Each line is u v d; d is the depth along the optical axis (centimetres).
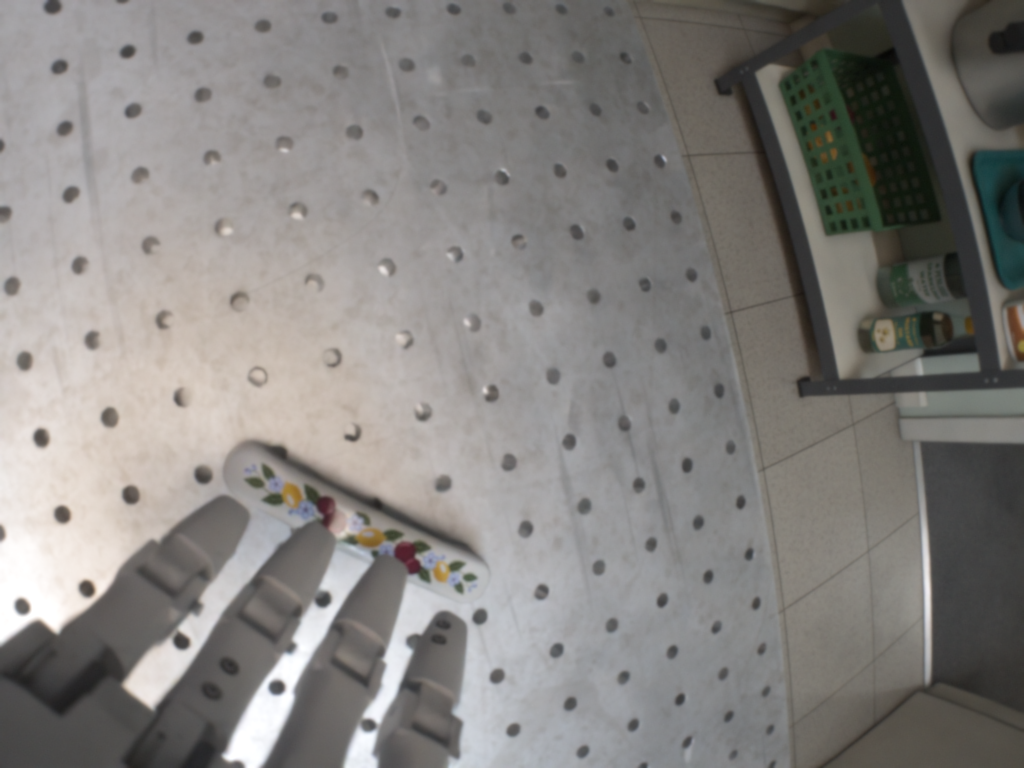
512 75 23.3
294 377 20.1
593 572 24.4
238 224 19.5
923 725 134.7
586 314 24.0
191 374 18.9
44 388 17.1
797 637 129.5
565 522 23.5
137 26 18.1
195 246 19.0
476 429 22.3
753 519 26.9
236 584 19.1
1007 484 173.3
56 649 7.6
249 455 17.9
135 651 8.9
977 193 83.4
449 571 19.5
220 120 19.3
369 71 21.2
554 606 23.2
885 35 116.0
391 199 21.4
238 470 17.8
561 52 24.2
